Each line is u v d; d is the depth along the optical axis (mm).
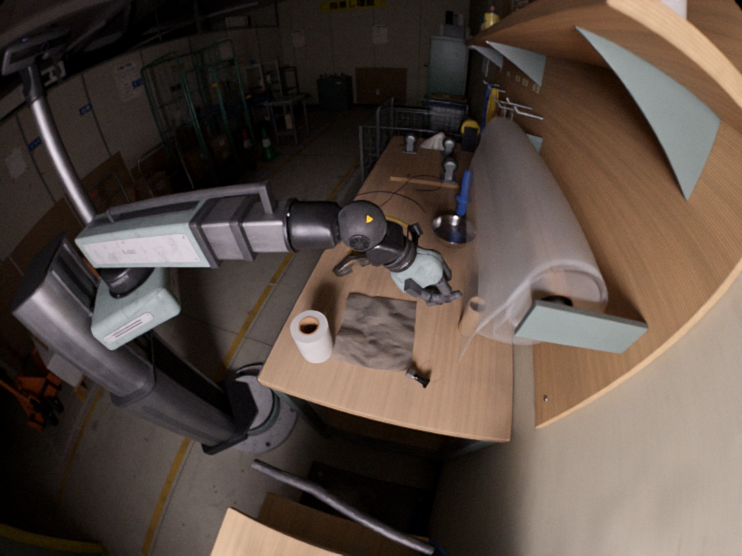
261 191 332
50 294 299
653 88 85
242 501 937
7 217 891
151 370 613
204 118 2107
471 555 382
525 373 497
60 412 988
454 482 737
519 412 470
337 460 1098
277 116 4630
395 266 410
